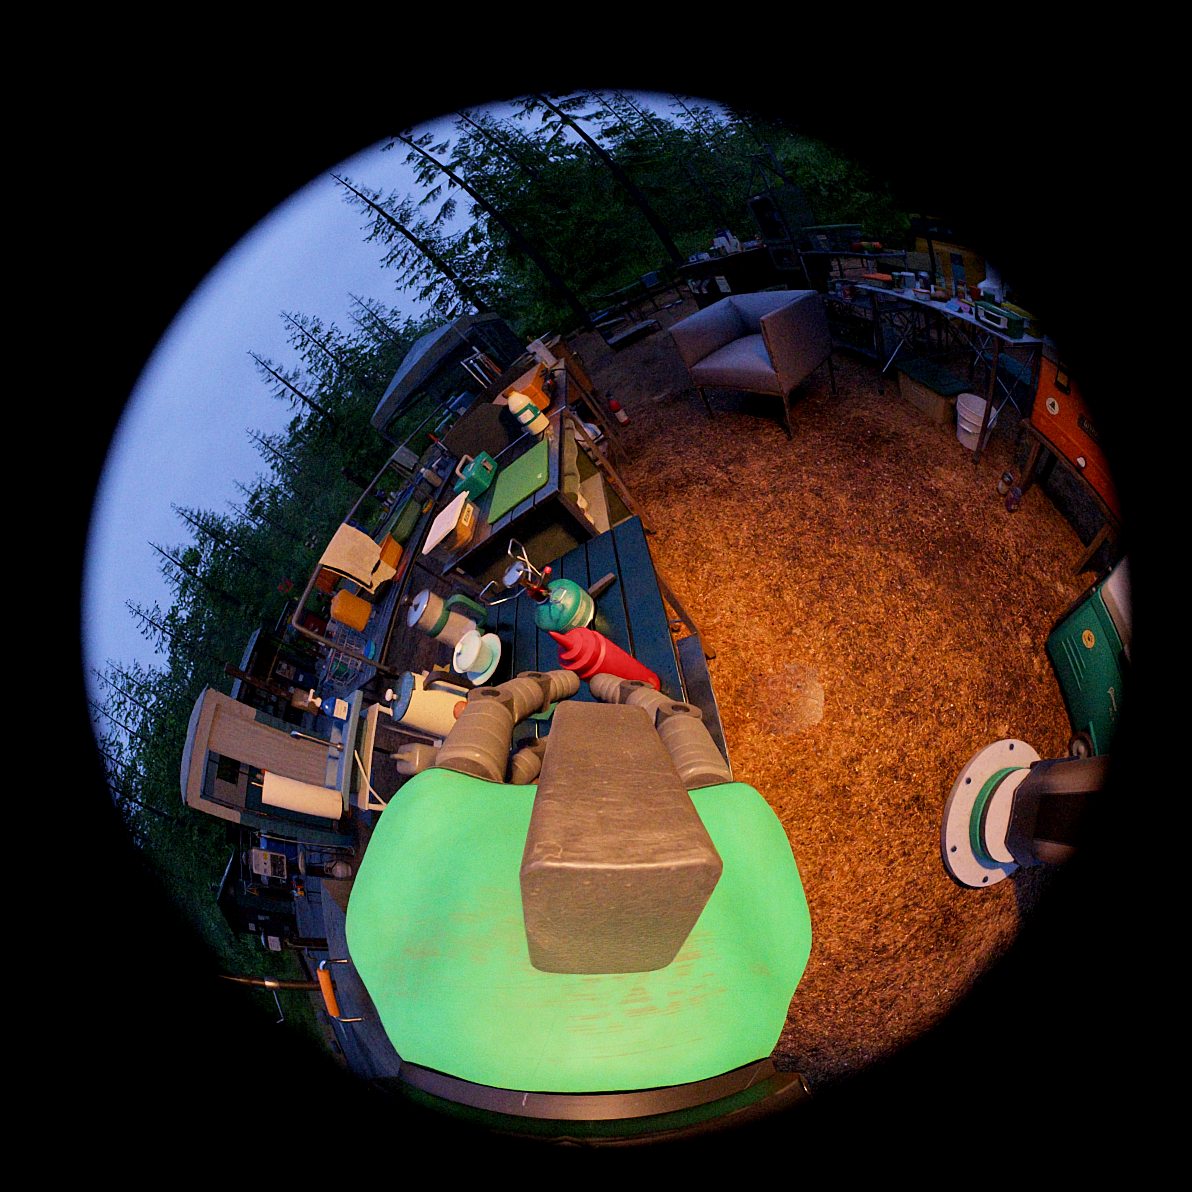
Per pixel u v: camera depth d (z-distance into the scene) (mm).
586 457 1152
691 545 1424
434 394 6536
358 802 756
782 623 1033
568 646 302
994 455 560
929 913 272
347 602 952
